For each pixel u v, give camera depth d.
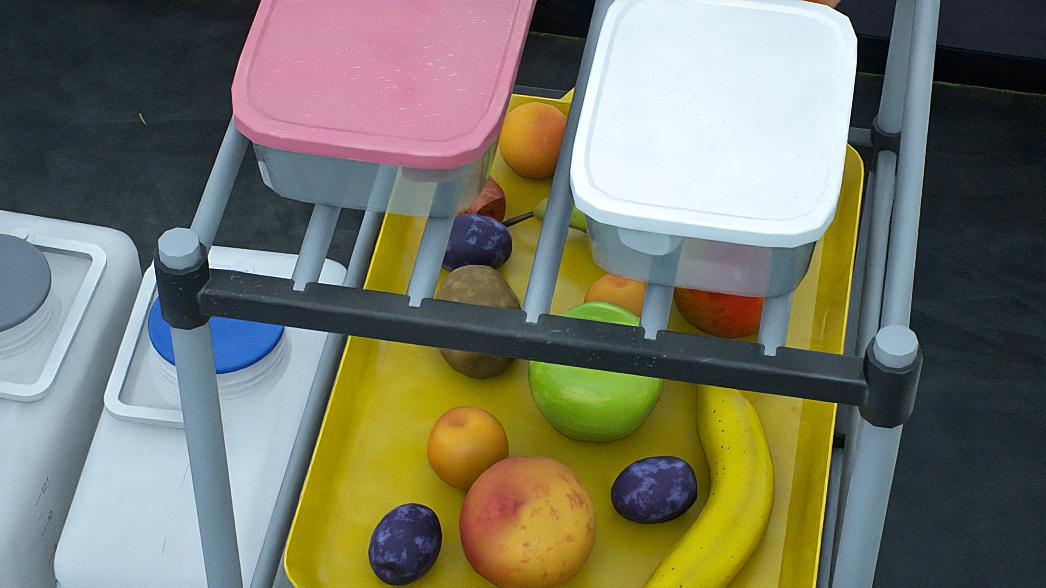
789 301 1.064
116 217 2.426
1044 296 2.364
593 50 1.167
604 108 1.065
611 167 1.040
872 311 1.456
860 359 1.039
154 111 2.528
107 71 2.568
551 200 1.101
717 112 1.063
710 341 1.045
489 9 1.108
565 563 1.280
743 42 1.094
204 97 2.543
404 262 1.473
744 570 1.324
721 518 1.305
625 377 1.335
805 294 1.460
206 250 1.061
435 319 1.052
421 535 1.299
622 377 1.335
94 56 2.584
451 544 1.334
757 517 1.314
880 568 2.146
